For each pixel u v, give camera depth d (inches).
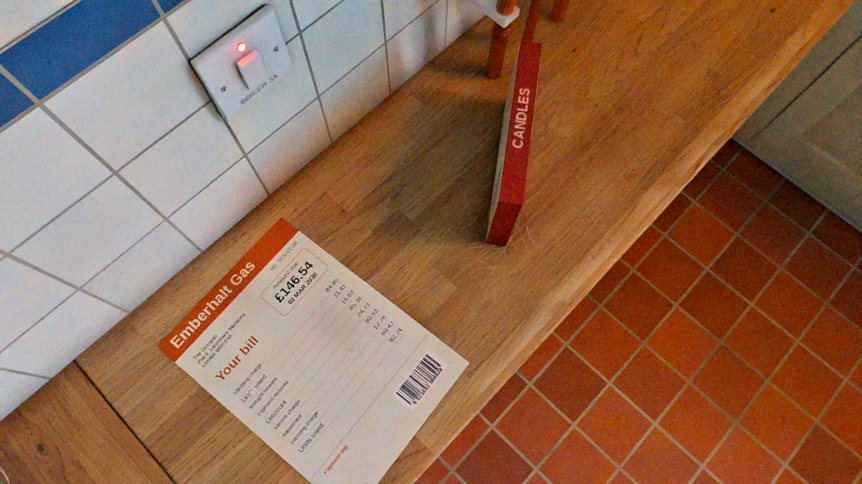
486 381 26.23
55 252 20.62
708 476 58.47
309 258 28.05
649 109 31.34
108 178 20.06
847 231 67.99
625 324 63.72
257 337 26.70
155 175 21.76
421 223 28.83
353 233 28.59
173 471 24.70
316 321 27.01
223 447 25.07
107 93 17.59
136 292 26.25
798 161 64.15
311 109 26.60
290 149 27.63
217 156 23.79
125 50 17.02
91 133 18.18
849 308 64.77
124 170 20.37
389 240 28.49
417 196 29.34
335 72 25.98
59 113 16.82
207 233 27.28
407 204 29.17
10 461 24.72
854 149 58.25
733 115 31.30
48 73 15.64
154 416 25.46
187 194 24.04
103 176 19.82
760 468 58.82
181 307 27.16
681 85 31.91
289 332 26.82
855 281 65.88
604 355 62.50
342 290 27.54
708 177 70.13
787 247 67.17
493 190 28.76
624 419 60.25
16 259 19.47
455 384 26.16
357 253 28.23
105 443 25.04
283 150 27.23
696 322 63.93
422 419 25.57
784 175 70.22
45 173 17.92
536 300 27.57
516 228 28.83
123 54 17.06
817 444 59.72
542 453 58.96
